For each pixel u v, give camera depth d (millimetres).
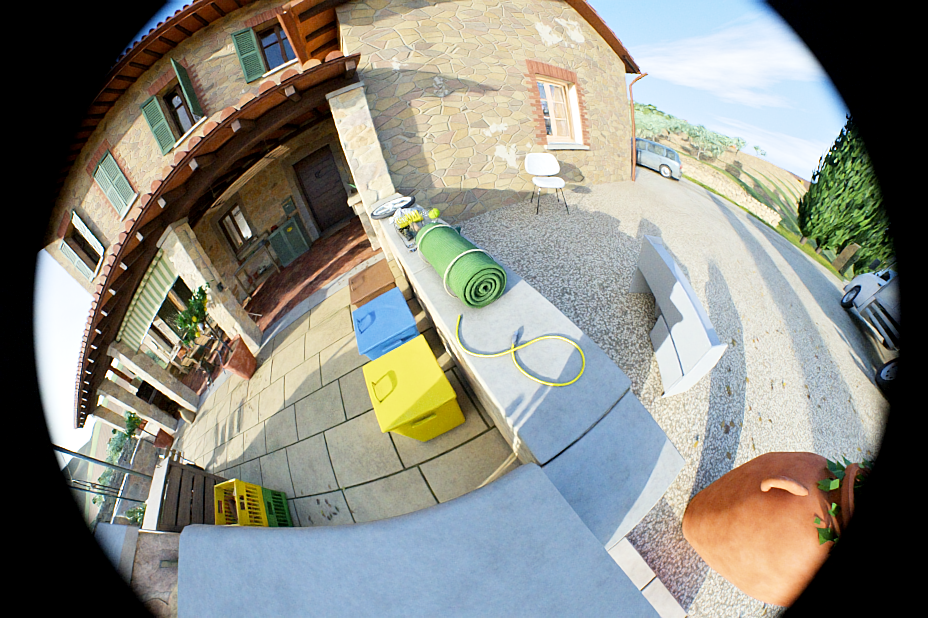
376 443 1176
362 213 2469
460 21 708
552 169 2518
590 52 1175
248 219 2815
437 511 61
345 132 1337
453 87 1508
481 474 979
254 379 1719
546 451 408
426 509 63
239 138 639
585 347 559
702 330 601
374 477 1012
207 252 2281
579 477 342
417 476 1012
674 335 879
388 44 767
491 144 2275
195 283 1003
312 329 2046
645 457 308
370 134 1490
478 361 603
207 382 1905
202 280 1074
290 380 1624
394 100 1396
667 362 938
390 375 986
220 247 2549
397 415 847
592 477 331
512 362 581
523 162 2635
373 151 1643
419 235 894
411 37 776
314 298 2460
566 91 1999
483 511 64
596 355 534
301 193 3532
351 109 1173
